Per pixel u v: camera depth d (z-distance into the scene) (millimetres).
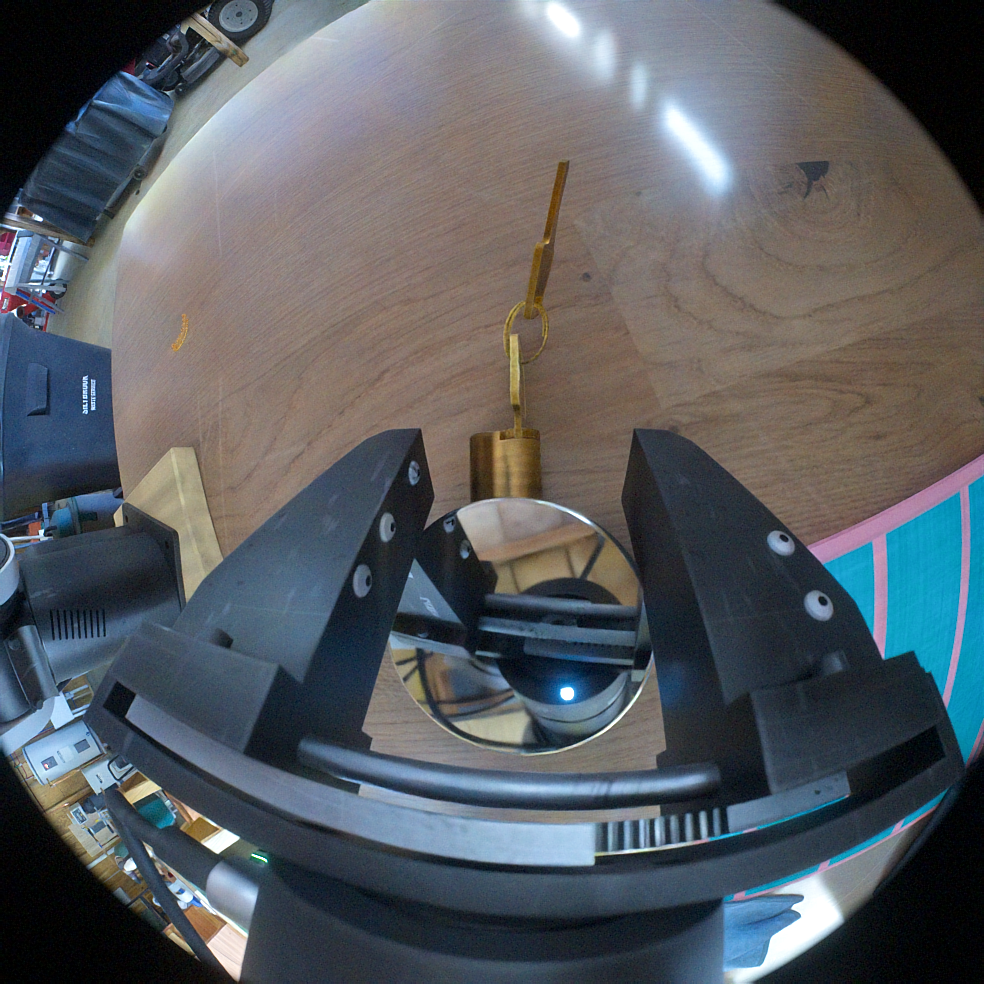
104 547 125
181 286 166
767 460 99
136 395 188
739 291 96
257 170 145
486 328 119
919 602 79
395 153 122
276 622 50
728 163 89
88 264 1729
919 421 78
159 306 175
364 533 66
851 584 89
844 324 86
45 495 683
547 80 101
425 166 119
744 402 100
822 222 81
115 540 136
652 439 86
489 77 107
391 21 114
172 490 151
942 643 73
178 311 167
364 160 126
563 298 112
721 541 58
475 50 106
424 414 128
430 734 141
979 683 61
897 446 83
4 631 53
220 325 155
